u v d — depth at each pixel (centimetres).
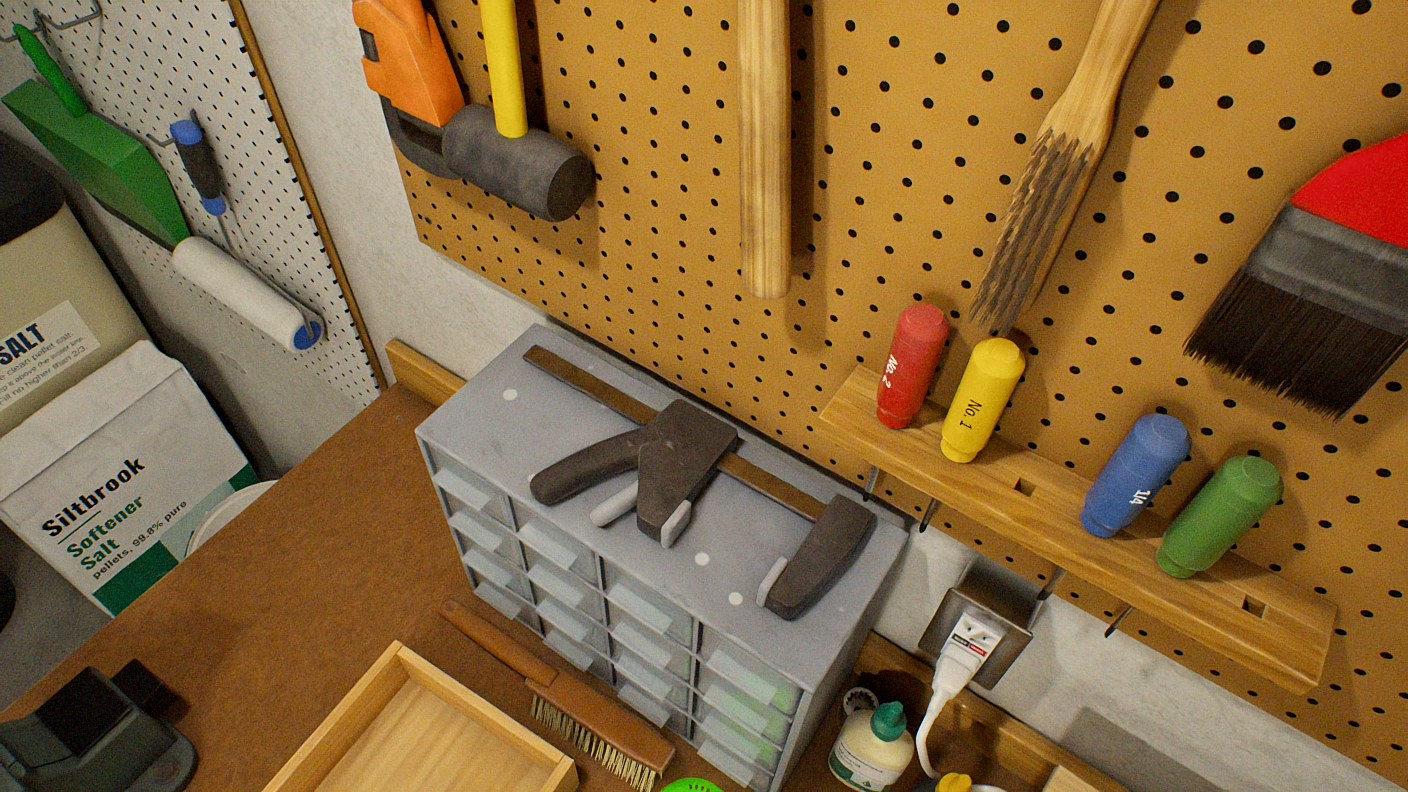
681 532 71.2
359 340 116.6
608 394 77.9
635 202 65.2
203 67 91.1
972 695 87.1
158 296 168.7
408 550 102.7
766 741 76.0
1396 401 42.2
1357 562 49.3
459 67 66.9
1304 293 38.5
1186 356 47.1
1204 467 51.1
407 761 87.0
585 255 73.3
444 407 78.3
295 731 89.6
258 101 89.0
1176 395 49.1
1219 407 48.0
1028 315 51.3
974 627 70.2
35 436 152.0
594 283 75.3
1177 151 40.6
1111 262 46.1
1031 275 44.9
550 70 61.3
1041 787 87.8
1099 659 72.6
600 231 70.0
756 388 71.6
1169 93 39.2
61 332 154.6
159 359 164.0
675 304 70.5
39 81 122.3
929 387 59.9
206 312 157.0
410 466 109.9
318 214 102.4
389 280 104.3
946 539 74.1
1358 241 36.1
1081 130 40.1
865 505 77.7
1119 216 44.2
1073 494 56.2
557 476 70.9
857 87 48.1
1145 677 70.7
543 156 61.3
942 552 75.6
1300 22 34.7
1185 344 46.7
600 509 69.5
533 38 60.2
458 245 84.5
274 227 107.7
